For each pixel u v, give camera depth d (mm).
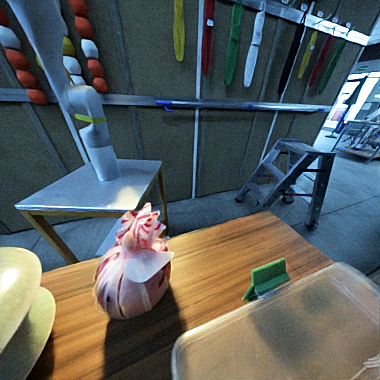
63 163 1055
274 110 1473
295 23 1107
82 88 425
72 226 1293
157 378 107
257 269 126
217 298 152
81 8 669
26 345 97
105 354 115
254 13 982
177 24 852
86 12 690
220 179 1733
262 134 1588
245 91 1255
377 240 1300
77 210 450
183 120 1198
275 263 132
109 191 526
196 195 1733
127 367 110
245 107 1267
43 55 354
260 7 965
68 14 716
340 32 1262
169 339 124
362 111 5971
